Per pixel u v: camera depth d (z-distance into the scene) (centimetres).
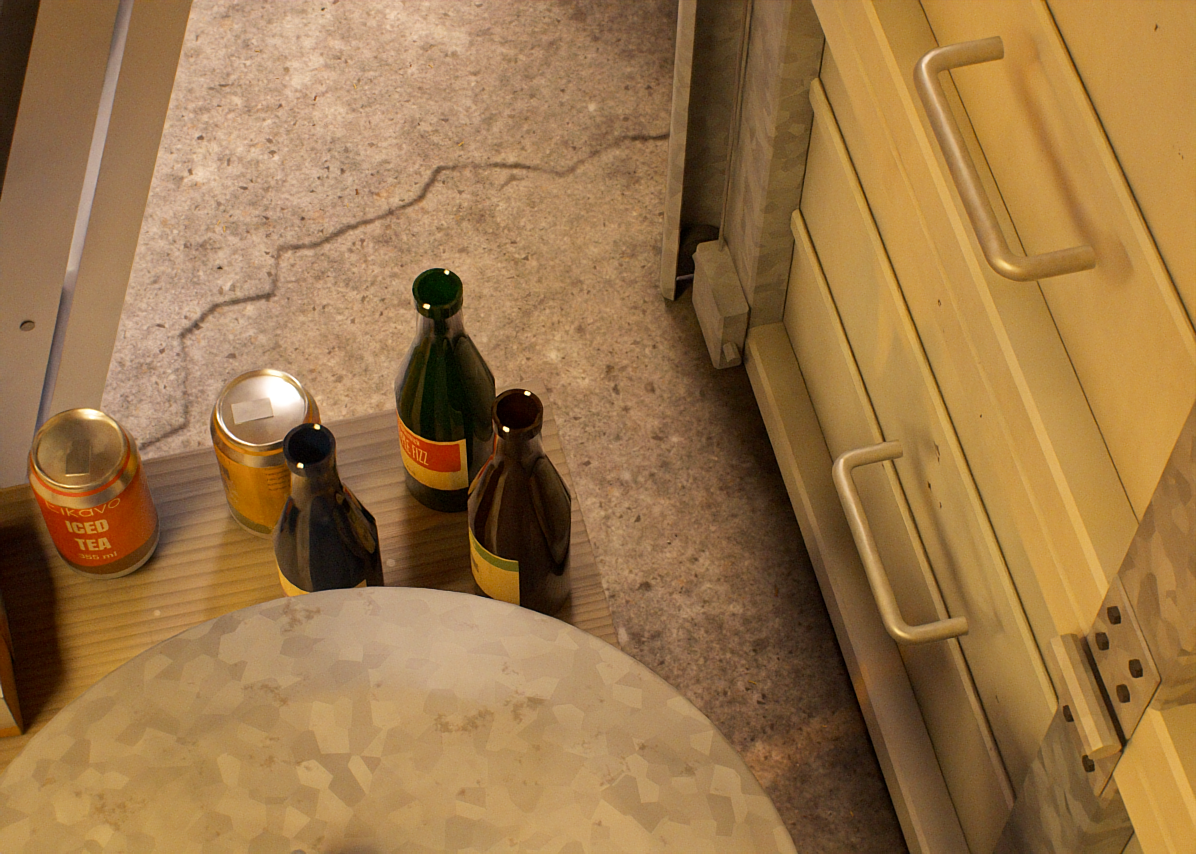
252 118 211.8
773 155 173.1
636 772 118.9
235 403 144.7
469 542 153.6
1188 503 107.7
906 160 139.2
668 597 188.6
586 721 120.3
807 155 174.4
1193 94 105.6
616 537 191.2
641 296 202.8
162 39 148.4
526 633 123.9
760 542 191.1
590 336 200.7
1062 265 112.3
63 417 144.2
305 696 120.2
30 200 155.1
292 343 200.0
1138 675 117.4
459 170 209.2
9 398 170.6
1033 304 130.2
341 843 115.8
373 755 118.4
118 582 151.8
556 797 117.5
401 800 117.1
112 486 142.5
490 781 117.8
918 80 117.9
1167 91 108.4
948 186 134.1
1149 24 108.8
